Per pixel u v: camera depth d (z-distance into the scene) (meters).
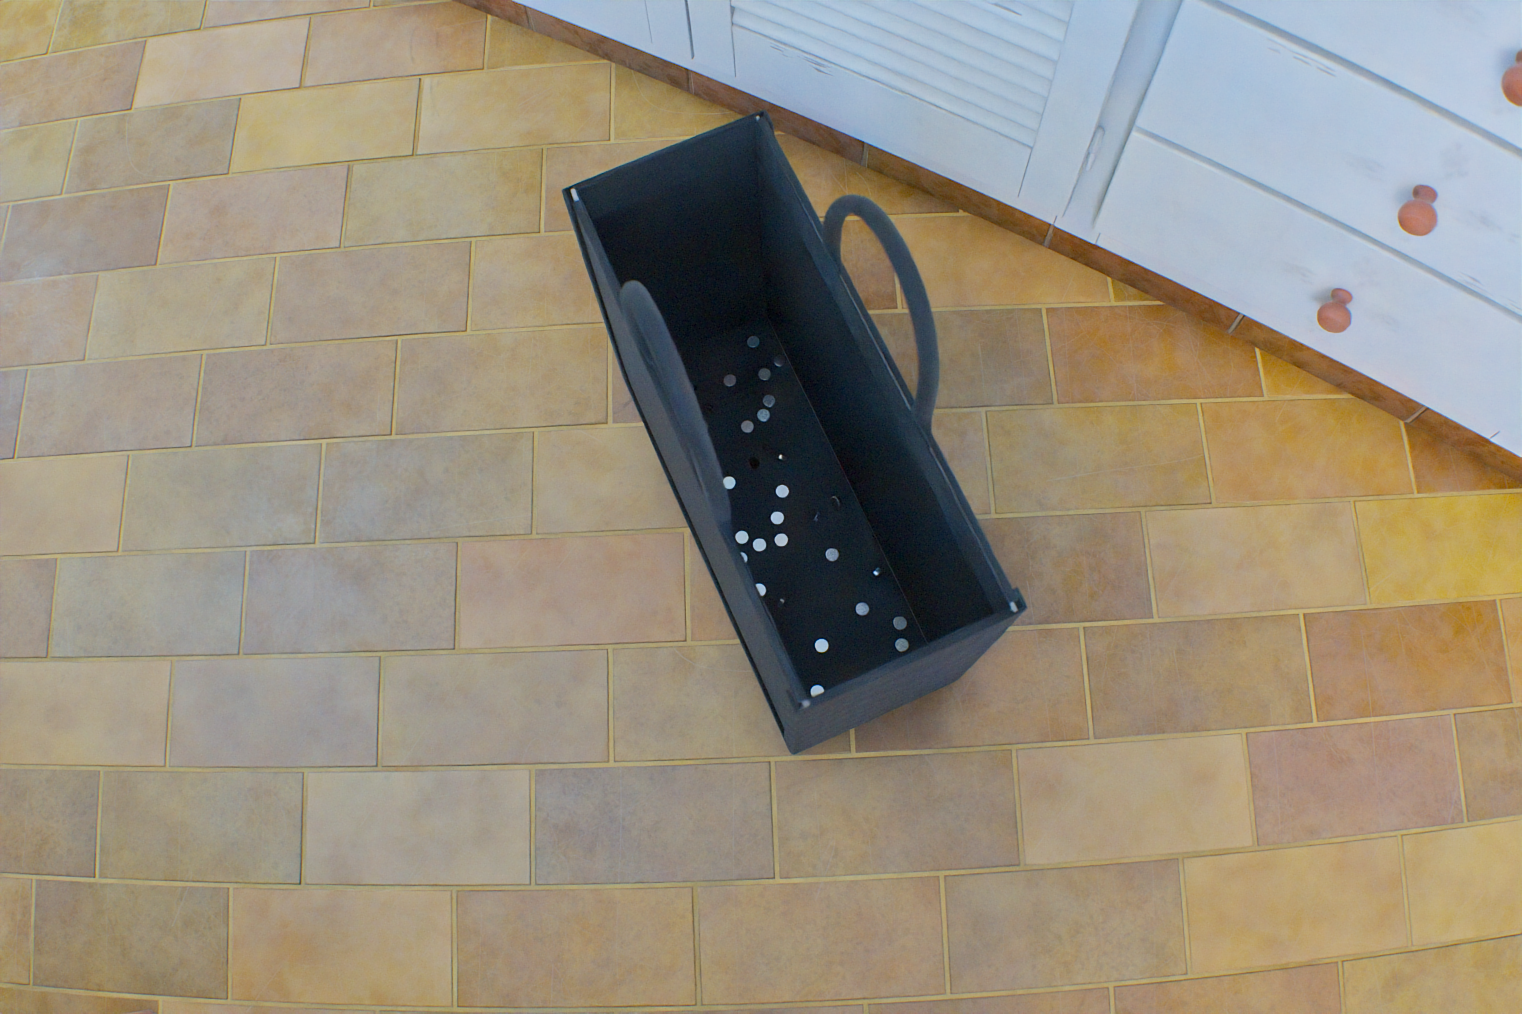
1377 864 1.069
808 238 0.926
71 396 1.253
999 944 1.064
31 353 1.271
